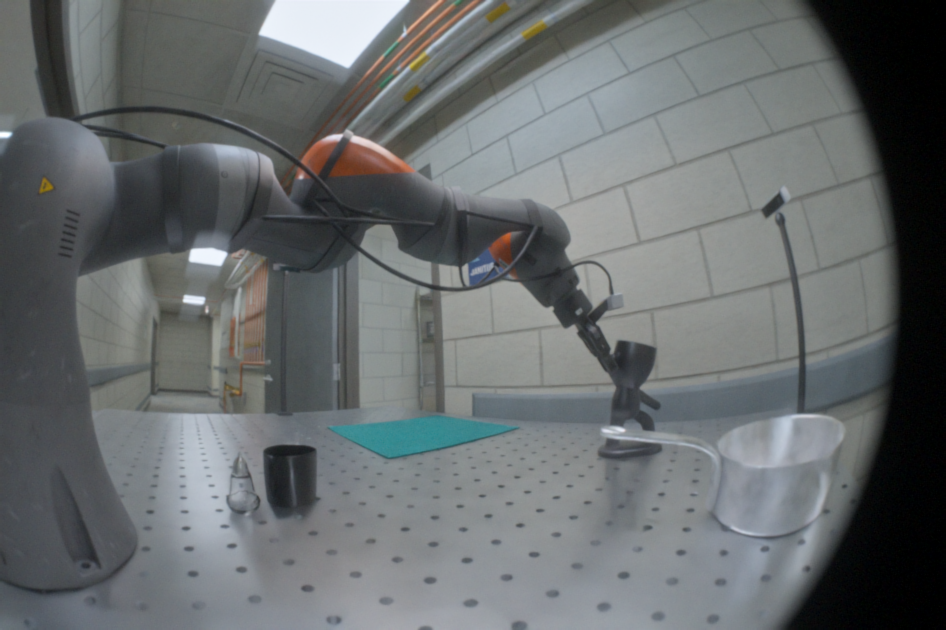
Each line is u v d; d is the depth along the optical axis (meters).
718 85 0.433
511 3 0.857
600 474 0.395
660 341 0.677
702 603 0.063
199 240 0.338
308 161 0.445
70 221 0.183
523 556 0.235
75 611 0.074
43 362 0.162
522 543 0.260
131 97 1.397
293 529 0.321
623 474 0.366
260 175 0.355
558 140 0.993
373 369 2.608
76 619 0.067
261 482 0.474
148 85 1.354
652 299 0.711
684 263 0.627
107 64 0.942
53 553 0.101
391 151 1.918
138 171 0.295
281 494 0.384
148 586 0.151
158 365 8.823
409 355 2.853
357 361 2.257
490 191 1.264
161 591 0.151
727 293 0.508
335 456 0.666
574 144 0.938
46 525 0.111
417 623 0.160
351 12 1.139
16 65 0.767
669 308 0.664
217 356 9.063
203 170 0.302
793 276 0.209
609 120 0.812
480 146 1.319
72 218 0.184
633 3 0.602
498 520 0.326
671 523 0.190
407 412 1.320
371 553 0.274
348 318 2.257
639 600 0.111
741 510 0.112
